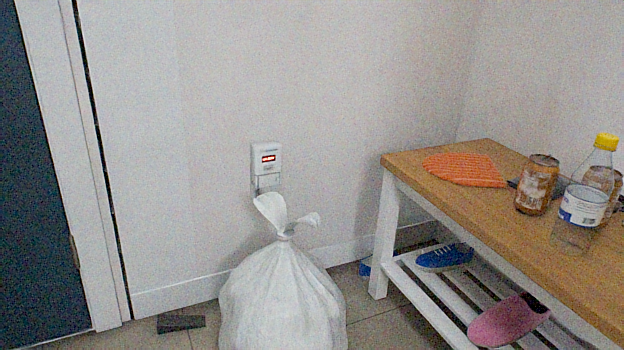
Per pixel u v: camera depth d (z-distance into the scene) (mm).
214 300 1236
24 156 880
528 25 1106
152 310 1162
